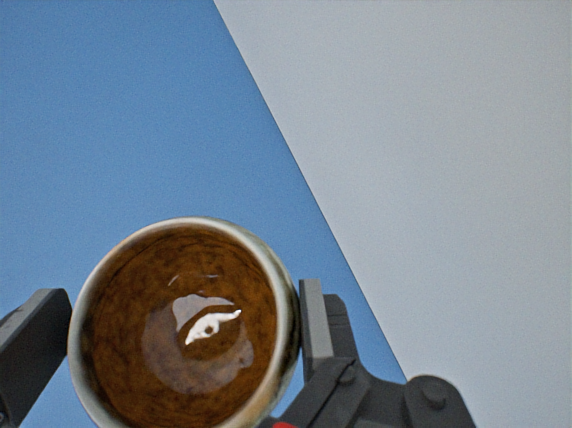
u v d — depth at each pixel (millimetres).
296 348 116
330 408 78
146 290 149
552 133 83
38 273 410
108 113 453
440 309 199
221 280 155
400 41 124
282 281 120
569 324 105
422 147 141
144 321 149
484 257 134
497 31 84
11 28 486
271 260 123
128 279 140
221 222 129
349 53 166
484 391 190
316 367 94
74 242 418
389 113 155
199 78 461
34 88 464
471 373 196
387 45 133
